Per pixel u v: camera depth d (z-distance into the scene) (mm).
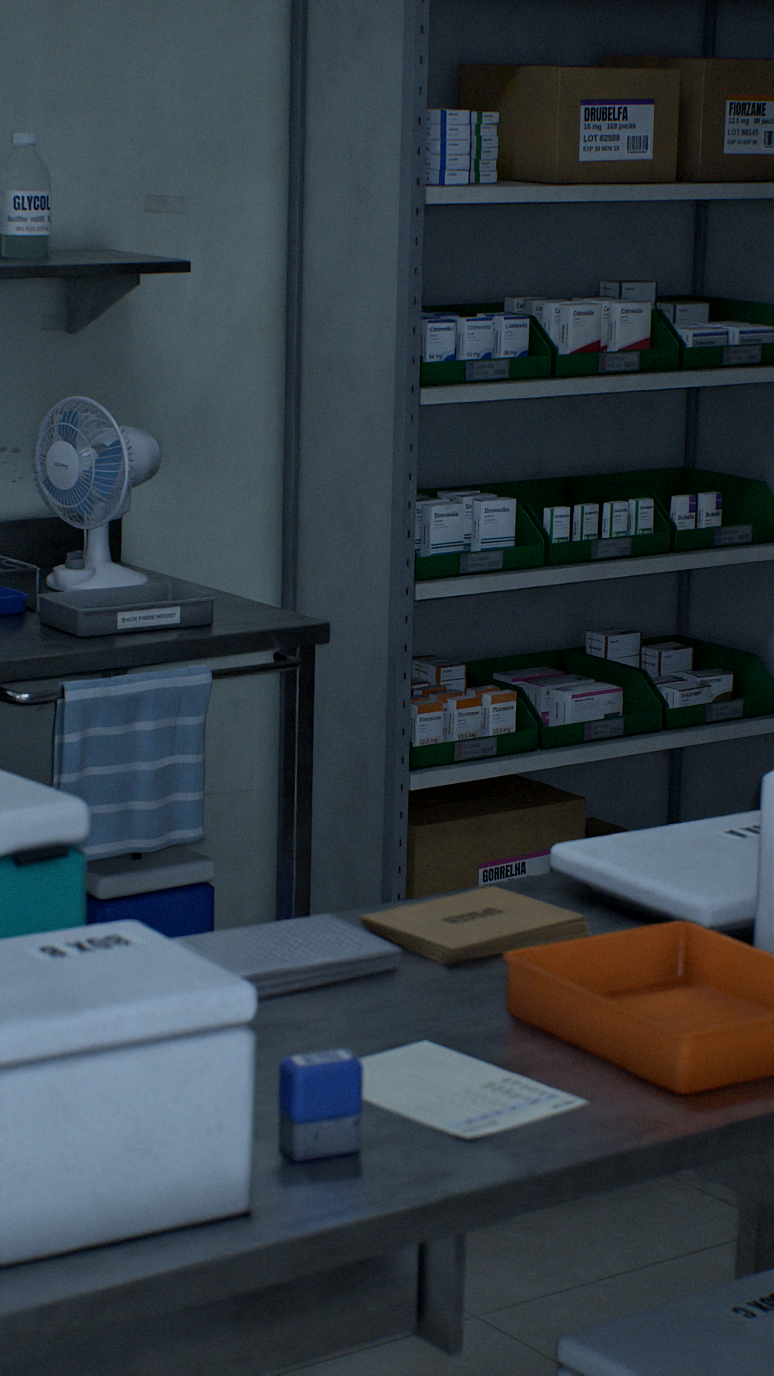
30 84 5001
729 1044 2690
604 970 2946
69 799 2624
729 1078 2698
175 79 5166
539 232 5692
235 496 5401
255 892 5592
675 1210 4729
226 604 4893
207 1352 2437
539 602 5862
